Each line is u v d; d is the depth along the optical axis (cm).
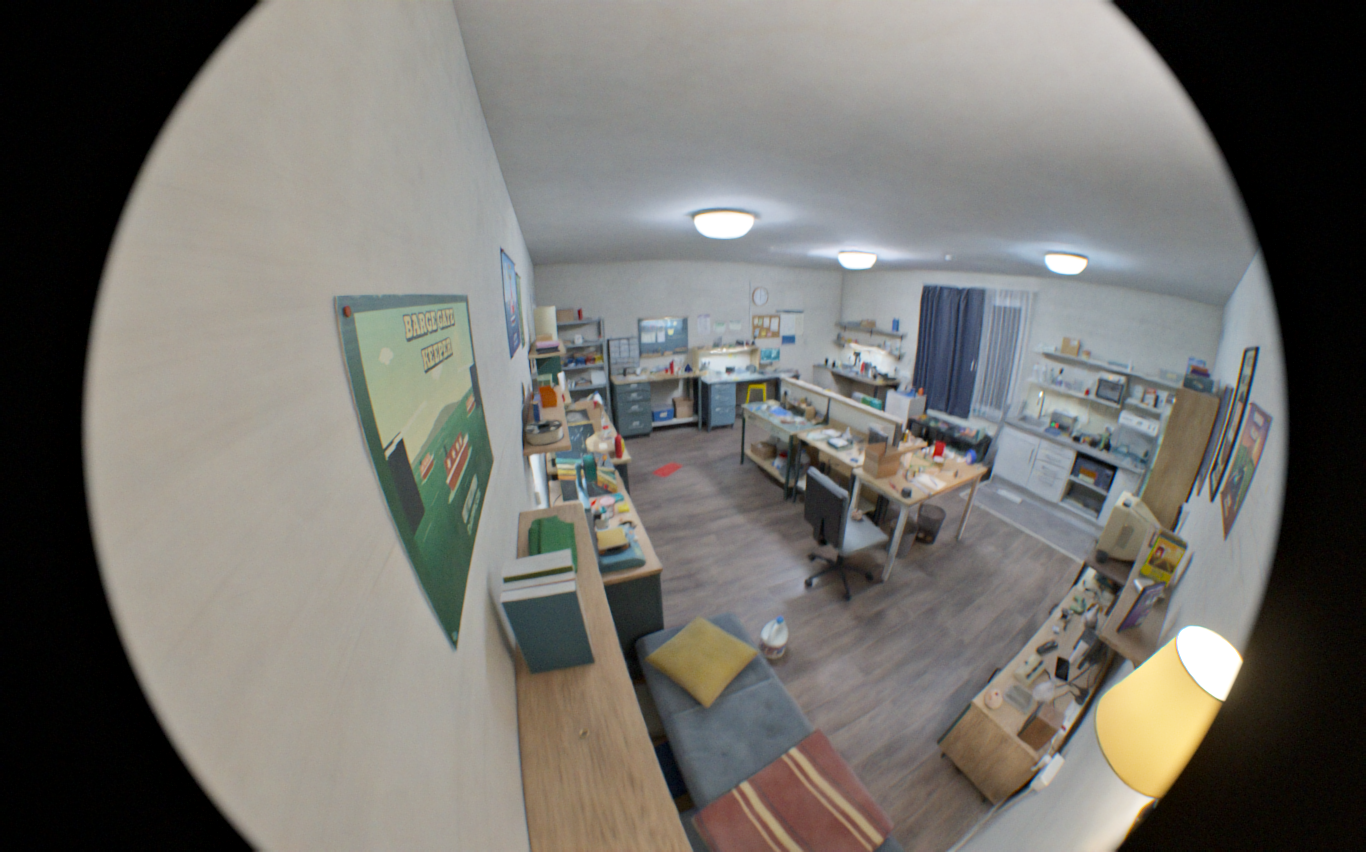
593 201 176.9
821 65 57.2
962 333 426.4
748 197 177.0
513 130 84.4
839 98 70.4
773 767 105.5
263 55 6.5
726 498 383.2
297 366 15.0
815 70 59.5
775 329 624.8
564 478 221.9
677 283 542.0
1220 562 35.5
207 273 7.7
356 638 16.2
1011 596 213.2
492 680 40.0
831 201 172.9
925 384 506.6
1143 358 218.1
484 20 37.9
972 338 415.2
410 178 31.4
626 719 46.1
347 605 16.4
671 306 550.5
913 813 100.7
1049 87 39.7
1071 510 280.4
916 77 54.0
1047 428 311.1
